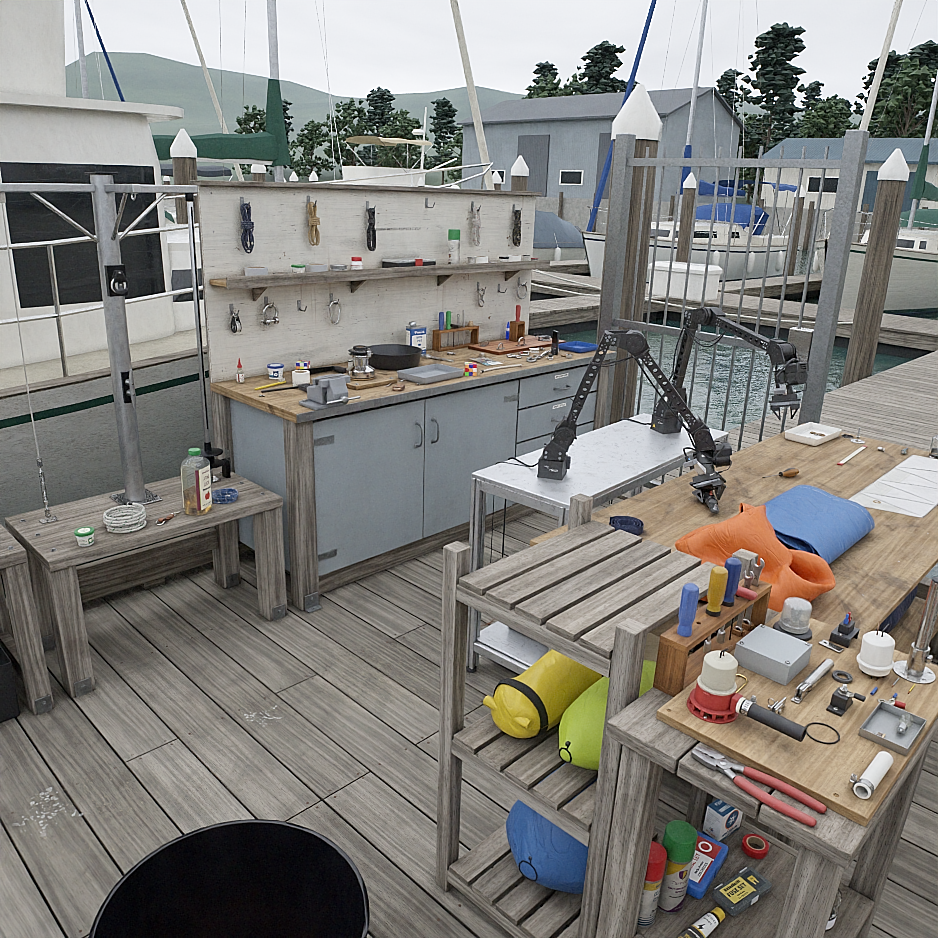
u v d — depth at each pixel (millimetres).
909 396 7756
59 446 4106
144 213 2826
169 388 4439
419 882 2063
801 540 2197
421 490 3753
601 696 1722
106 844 2135
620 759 1492
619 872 1483
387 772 2464
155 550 3290
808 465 3041
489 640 2946
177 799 2314
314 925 1800
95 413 4149
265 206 3469
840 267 3626
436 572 3793
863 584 2083
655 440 3186
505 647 2903
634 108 4577
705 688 1356
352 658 3069
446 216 4243
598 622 1557
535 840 1853
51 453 4098
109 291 2765
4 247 3592
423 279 4246
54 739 2540
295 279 3497
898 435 6368
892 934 1924
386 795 2368
